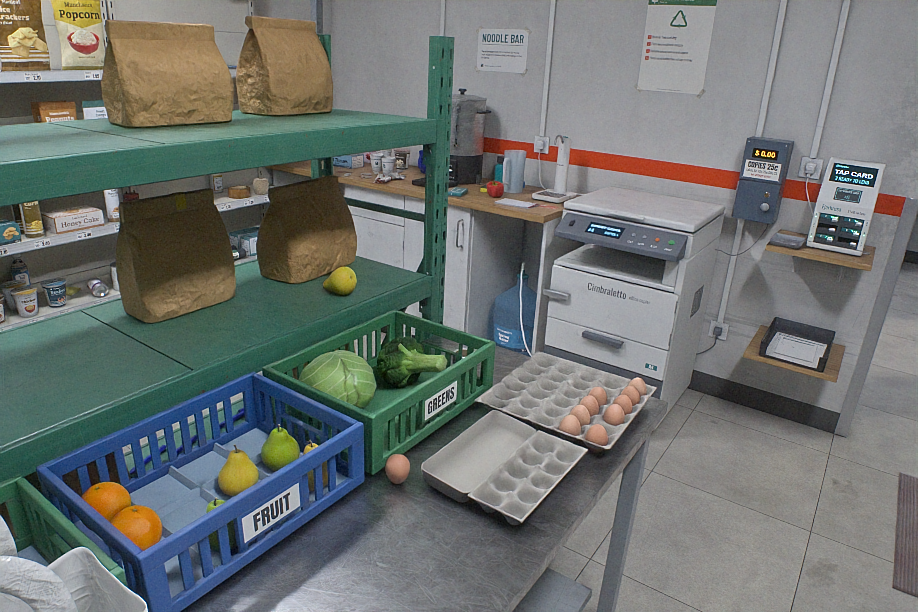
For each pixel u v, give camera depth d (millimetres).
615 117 2980
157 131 1110
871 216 2276
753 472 2512
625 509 1498
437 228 1619
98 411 976
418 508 1048
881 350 3701
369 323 1436
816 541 2142
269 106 1406
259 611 835
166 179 975
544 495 1042
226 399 1147
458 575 914
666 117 2844
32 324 1264
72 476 1212
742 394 3003
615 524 1528
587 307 2678
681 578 1968
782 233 2627
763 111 2591
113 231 2671
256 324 1317
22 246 2379
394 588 886
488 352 1353
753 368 2938
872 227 2492
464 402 1320
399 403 1119
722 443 2702
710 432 2781
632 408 1338
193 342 1223
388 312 1496
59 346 1177
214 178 3283
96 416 974
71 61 2389
